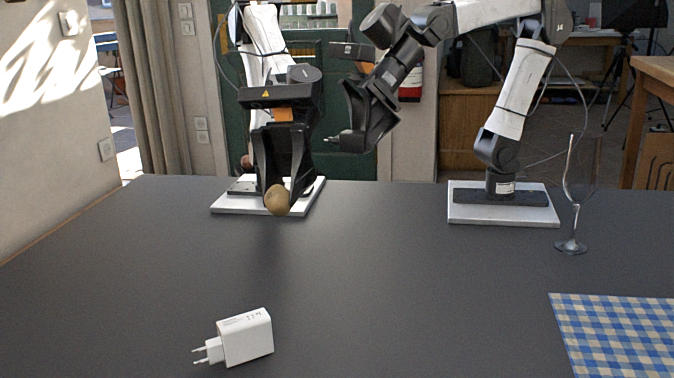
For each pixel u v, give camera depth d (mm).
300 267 945
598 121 4657
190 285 902
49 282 929
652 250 947
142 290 893
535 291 842
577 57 5748
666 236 994
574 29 5141
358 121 997
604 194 1192
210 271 944
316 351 729
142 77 3109
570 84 5218
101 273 952
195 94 3279
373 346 734
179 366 710
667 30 5473
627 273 879
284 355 723
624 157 2510
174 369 705
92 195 2173
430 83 2975
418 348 726
